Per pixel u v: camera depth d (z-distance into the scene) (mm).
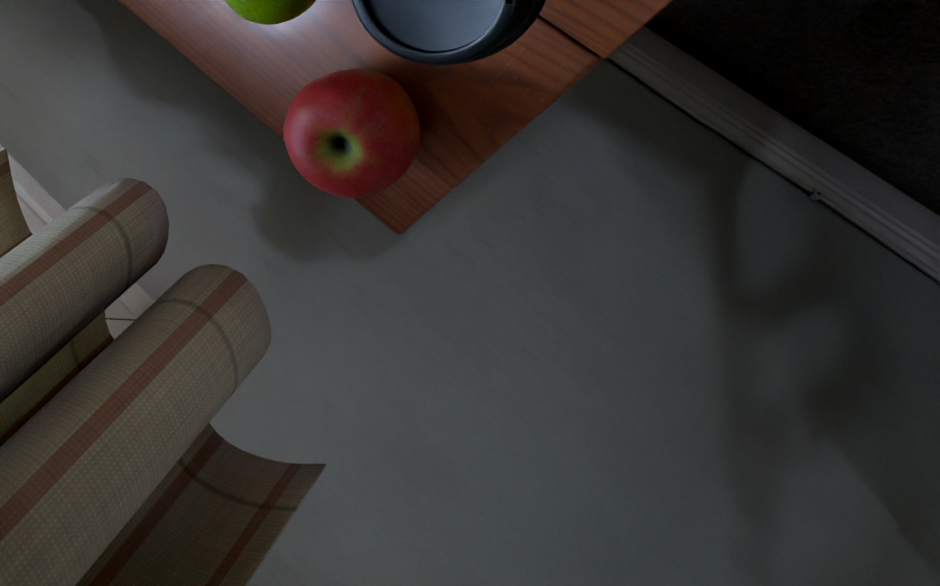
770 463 478
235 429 379
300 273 466
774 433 499
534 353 481
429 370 444
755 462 475
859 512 473
